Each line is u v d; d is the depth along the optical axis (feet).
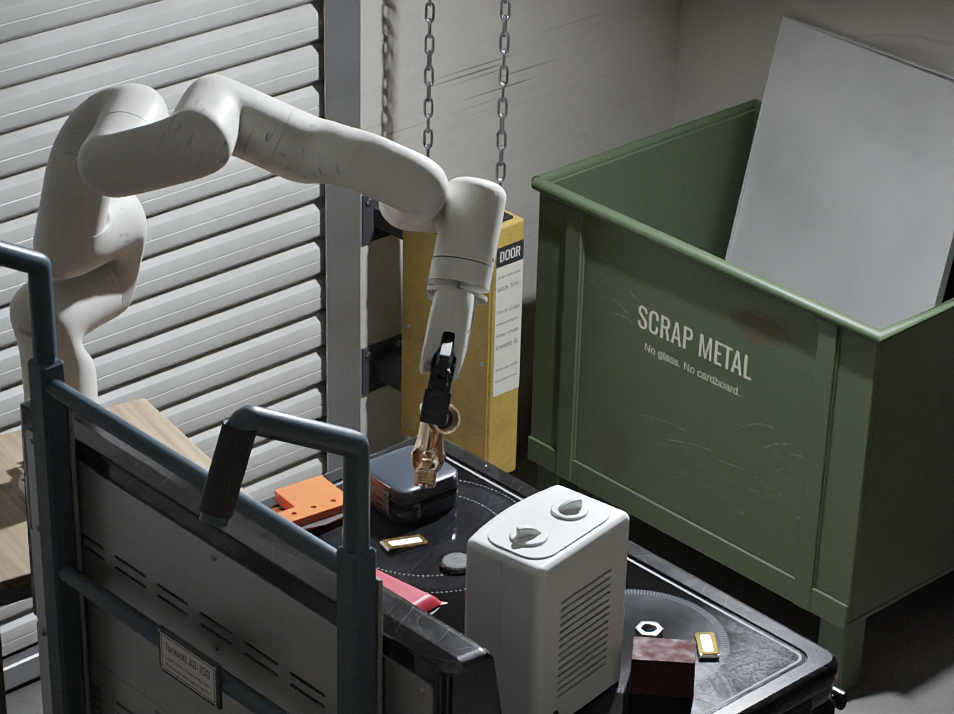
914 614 16.544
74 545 10.428
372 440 17.179
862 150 16.572
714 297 15.300
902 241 16.435
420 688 9.074
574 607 10.057
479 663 9.053
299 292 15.932
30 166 14.184
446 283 10.768
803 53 16.780
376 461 11.630
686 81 17.796
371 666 9.150
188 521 9.837
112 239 11.149
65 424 10.147
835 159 16.711
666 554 17.060
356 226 15.965
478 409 16.177
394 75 16.043
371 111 16.027
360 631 9.037
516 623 9.945
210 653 10.026
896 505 15.274
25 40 13.881
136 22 14.284
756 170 17.181
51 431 10.112
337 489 11.596
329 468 16.631
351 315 16.234
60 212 10.910
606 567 10.127
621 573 10.236
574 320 16.222
